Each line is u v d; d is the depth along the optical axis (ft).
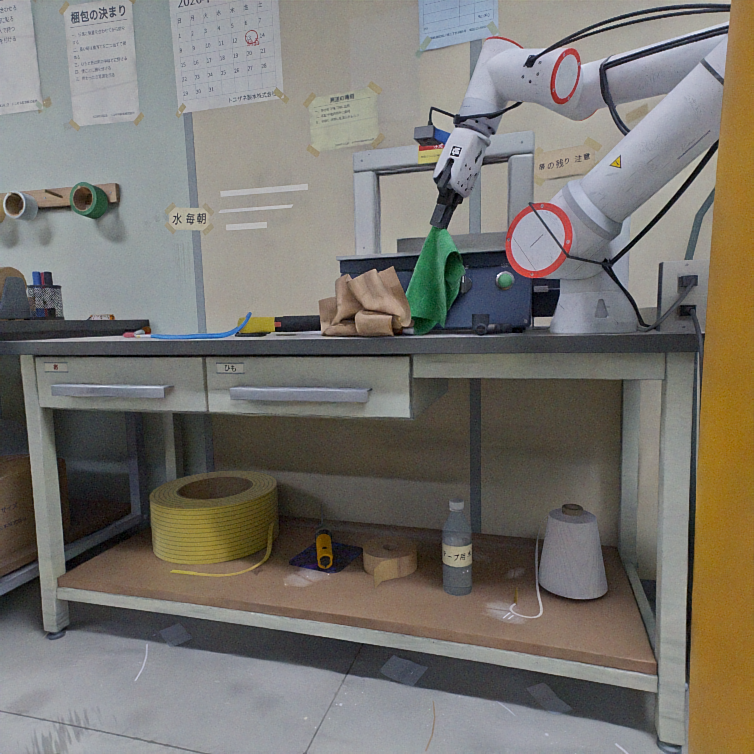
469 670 4.032
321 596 4.087
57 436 6.705
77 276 6.350
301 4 5.245
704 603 0.555
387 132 5.148
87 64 5.970
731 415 0.505
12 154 6.402
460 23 4.852
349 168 5.290
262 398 3.655
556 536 3.998
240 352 3.640
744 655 0.506
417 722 3.540
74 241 6.304
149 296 6.107
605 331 3.125
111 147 6.021
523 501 5.177
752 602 0.494
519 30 4.733
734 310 0.499
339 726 3.523
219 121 5.623
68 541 5.423
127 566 4.695
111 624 4.783
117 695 3.888
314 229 5.463
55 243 6.382
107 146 6.033
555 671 3.437
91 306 6.344
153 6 5.683
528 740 3.384
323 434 5.693
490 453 5.214
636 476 4.637
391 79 5.083
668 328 3.119
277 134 5.461
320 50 5.242
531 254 2.894
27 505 5.213
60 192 6.206
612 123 4.610
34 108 6.230
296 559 4.712
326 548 4.584
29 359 4.323
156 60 5.745
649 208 4.602
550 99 3.032
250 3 5.377
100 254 6.225
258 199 5.599
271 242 5.613
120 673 4.123
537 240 2.861
